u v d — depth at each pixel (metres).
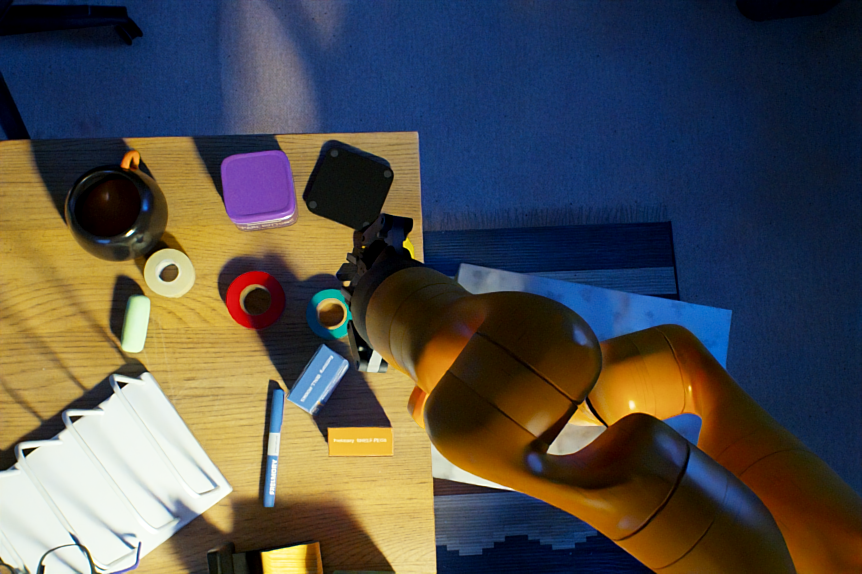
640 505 0.449
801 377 1.851
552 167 1.889
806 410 1.842
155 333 1.048
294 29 1.902
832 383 1.853
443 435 0.454
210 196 1.076
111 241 1.000
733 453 0.671
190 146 1.084
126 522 0.998
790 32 1.965
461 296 0.523
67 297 1.049
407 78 1.900
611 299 1.174
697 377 0.812
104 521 0.997
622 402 0.830
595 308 1.171
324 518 1.028
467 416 0.446
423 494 1.038
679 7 1.959
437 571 1.749
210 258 1.065
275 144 1.090
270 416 1.033
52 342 1.040
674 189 1.896
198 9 1.897
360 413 1.048
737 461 0.663
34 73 1.857
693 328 1.175
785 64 1.953
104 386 1.036
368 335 0.619
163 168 1.078
